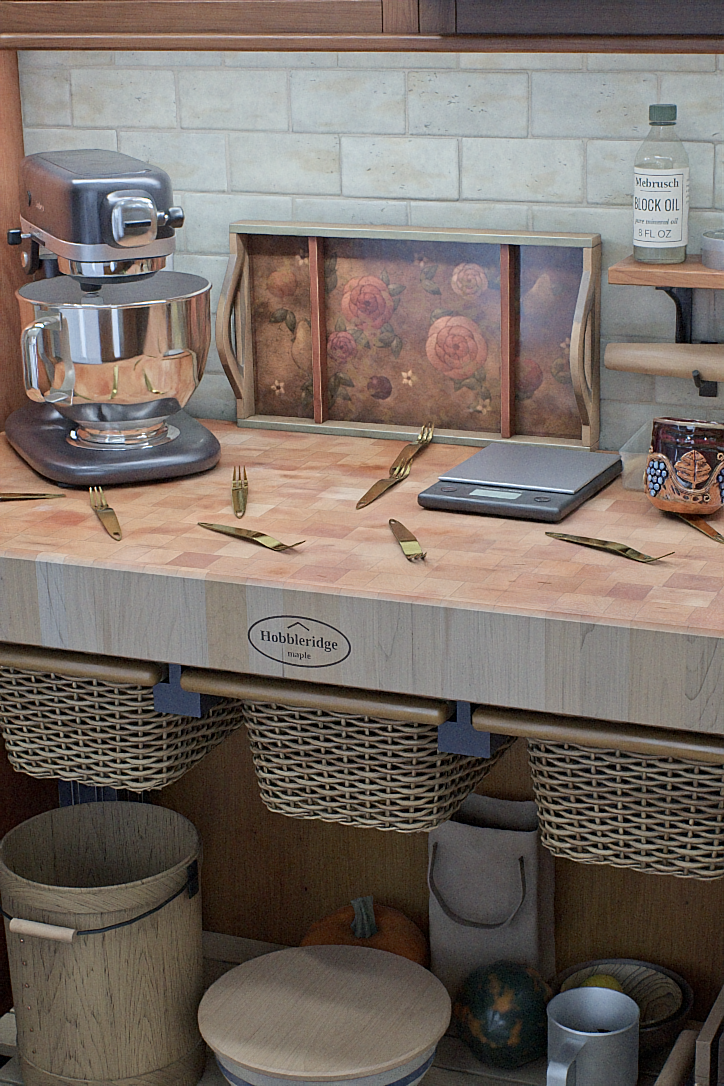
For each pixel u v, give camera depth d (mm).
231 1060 2264
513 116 2383
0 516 2241
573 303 2404
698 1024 2562
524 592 1956
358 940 2589
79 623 2106
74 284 2461
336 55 2447
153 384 2314
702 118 2299
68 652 2156
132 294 2481
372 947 2574
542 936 2568
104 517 2206
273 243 2532
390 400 2531
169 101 2548
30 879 2486
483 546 2096
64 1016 2354
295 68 2473
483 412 2488
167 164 2574
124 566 2069
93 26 2147
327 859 2782
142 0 2135
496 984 2443
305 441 2517
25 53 2606
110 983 2335
